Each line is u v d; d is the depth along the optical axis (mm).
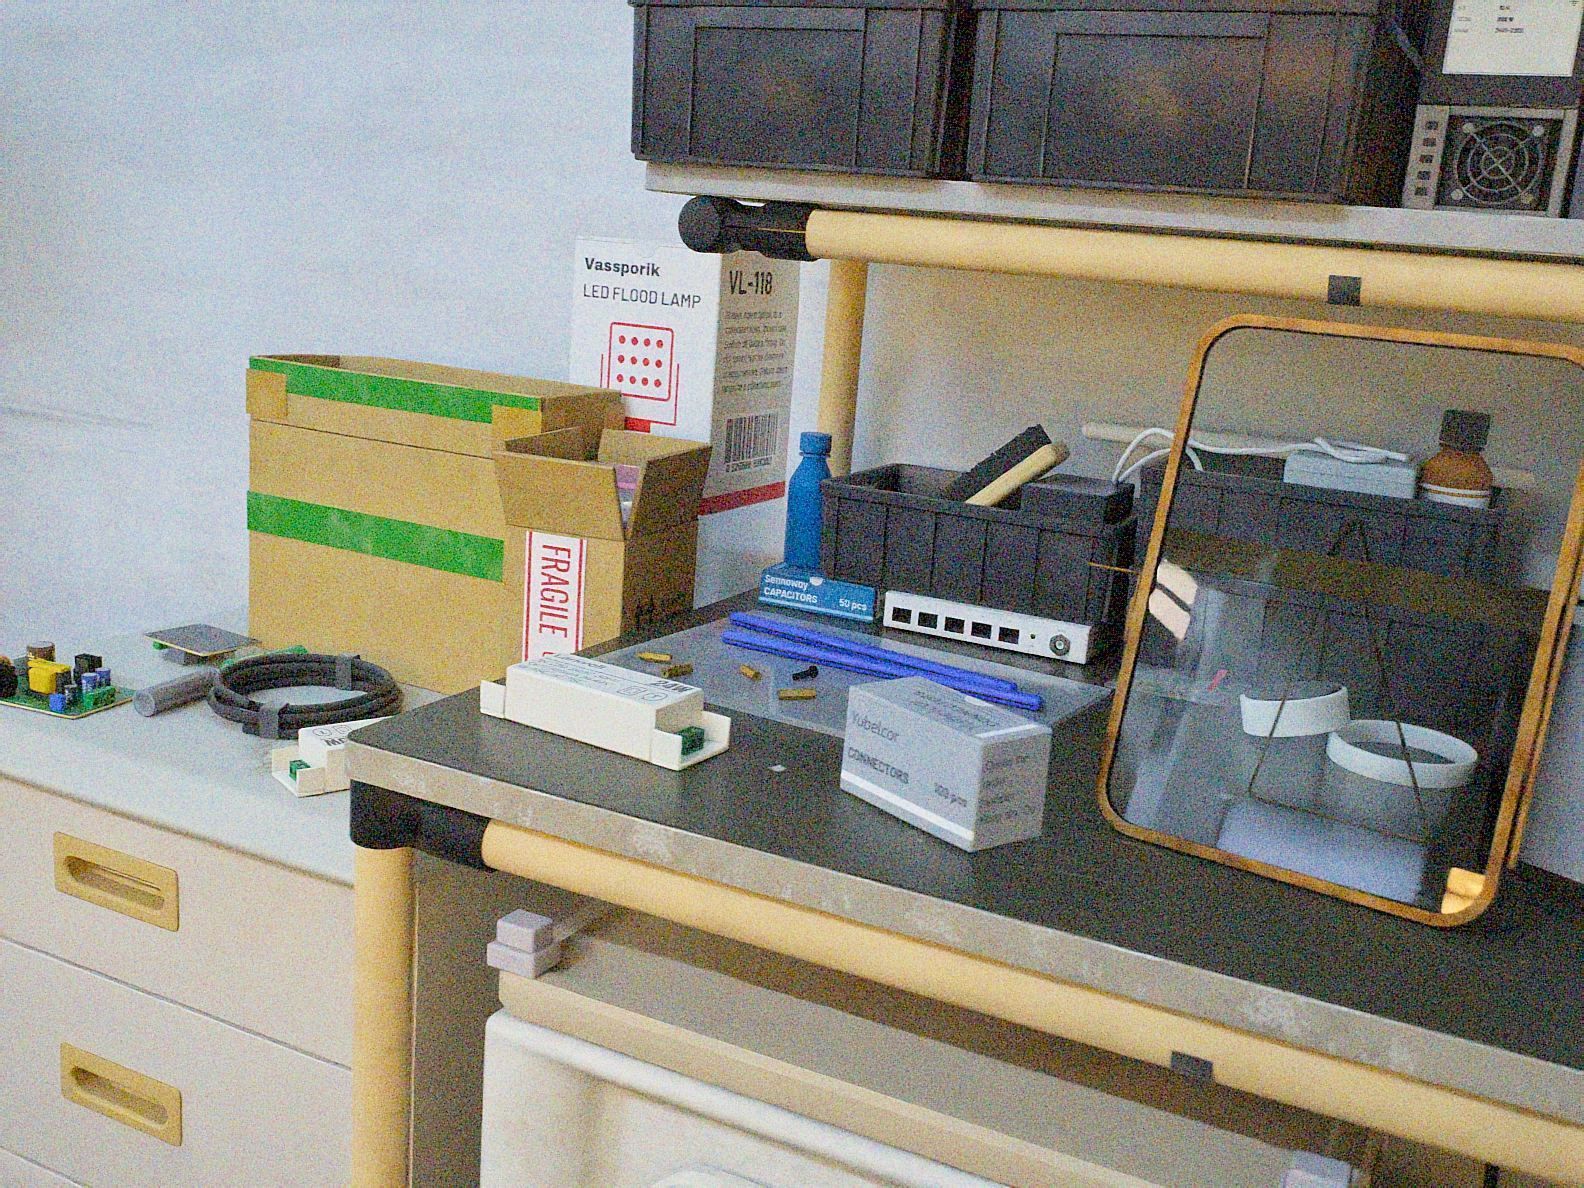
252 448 1169
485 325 1336
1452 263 761
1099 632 989
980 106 826
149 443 1538
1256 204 791
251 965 918
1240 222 796
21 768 957
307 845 870
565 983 746
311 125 1382
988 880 630
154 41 1447
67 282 1551
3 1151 1058
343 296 1399
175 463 1527
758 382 1159
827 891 632
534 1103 753
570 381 1155
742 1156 730
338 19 1350
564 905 1020
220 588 1529
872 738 697
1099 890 629
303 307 1422
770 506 1244
